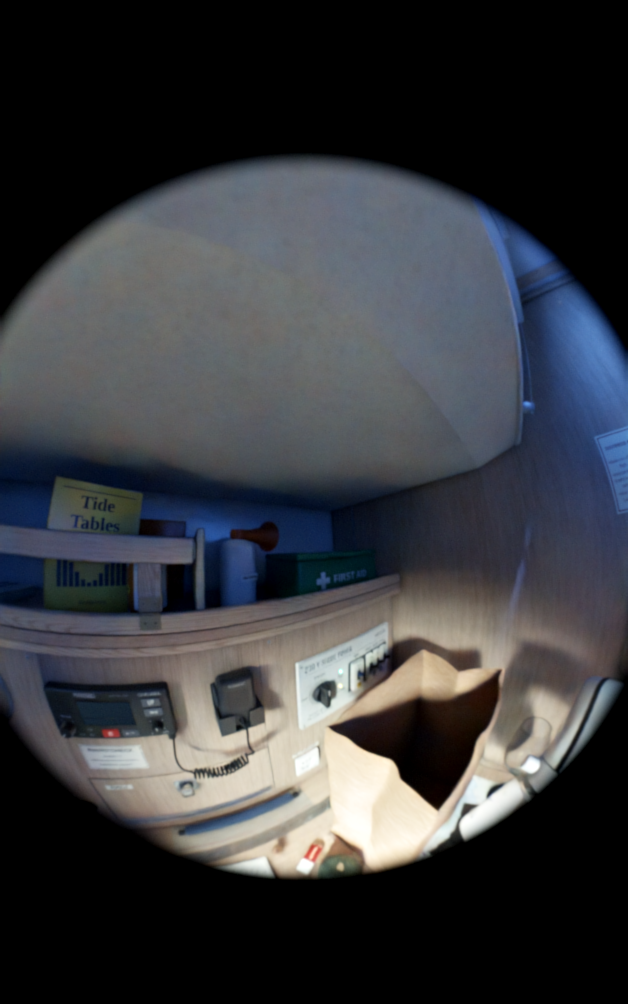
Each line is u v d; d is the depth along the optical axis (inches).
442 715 8.62
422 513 17.82
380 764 4.34
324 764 10.84
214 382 5.83
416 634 16.64
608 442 4.06
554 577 7.65
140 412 6.47
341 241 2.02
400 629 18.27
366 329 4.12
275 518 24.31
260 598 15.52
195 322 3.55
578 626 5.25
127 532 10.25
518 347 3.88
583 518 6.17
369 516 23.64
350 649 14.54
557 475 7.85
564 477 7.39
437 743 7.90
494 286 2.24
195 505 19.07
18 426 3.87
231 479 15.26
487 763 5.87
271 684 10.68
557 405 7.08
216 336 4.12
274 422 8.50
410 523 18.88
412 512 18.77
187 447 9.88
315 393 6.79
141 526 13.66
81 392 4.34
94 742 3.62
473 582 13.04
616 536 3.87
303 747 10.44
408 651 16.95
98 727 3.96
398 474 15.31
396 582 18.69
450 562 15.02
